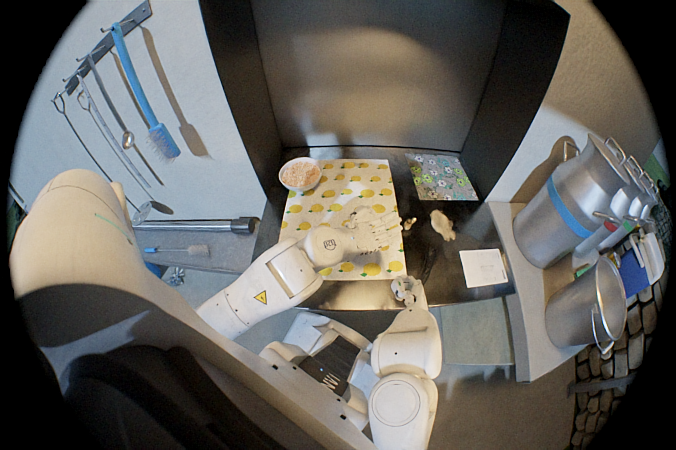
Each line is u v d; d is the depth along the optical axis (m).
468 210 0.709
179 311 0.079
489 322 0.684
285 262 0.314
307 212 0.721
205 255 0.809
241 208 0.829
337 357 0.545
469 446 0.631
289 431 0.065
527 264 0.564
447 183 0.787
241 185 0.711
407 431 0.158
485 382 0.886
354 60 0.602
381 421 0.181
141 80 0.318
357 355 0.687
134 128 0.441
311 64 0.615
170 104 0.410
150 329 0.056
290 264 0.316
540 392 0.705
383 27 0.489
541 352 0.381
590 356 0.583
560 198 0.394
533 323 0.444
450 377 0.954
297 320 0.883
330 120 0.821
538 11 0.188
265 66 0.608
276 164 0.855
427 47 0.529
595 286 0.248
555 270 0.531
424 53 0.550
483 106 0.650
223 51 0.356
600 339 0.191
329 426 0.086
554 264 0.546
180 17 0.221
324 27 0.498
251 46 0.484
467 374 0.945
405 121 0.806
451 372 0.972
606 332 0.168
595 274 0.263
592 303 0.244
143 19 0.176
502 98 0.522
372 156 0.885
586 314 0.257
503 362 0.527
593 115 0.287
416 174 0.816
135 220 0.689
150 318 0.055
